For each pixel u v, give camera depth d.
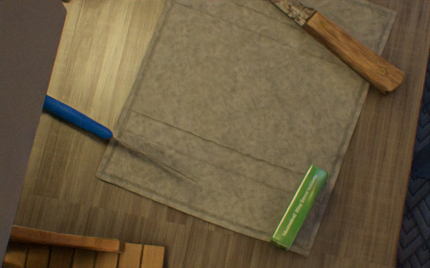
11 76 0.280
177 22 0.847
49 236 0.760
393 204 0.807
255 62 0.837
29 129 0.313
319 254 0.798
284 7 0.839
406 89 0.831
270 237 0.763
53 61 0.327
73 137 0.826
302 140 0.820
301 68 0.835
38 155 0.822
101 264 0.788
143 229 0.805
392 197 0.809
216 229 0.804
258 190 0.810
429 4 0.850
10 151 0.295
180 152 0.819
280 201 0.807
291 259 0.797
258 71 0.835
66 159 0.821
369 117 0.826
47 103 0.813
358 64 0.818
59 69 0.841
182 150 0.819
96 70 0.840
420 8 0.849
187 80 0.834
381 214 0.805
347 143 0.818
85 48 0.845
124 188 0.814
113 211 0.809
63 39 0.847
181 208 0.807
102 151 0.822
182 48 0.841
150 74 0.836
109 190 0.814
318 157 0.816
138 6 0.854
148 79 0.835
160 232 0.805
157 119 0.826
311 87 0.831
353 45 0.822
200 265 0.797
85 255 0.790
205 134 0.822
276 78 0.833
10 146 0.294
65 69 0.841
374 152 0.818
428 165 1.581
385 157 0.817
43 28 0.306
